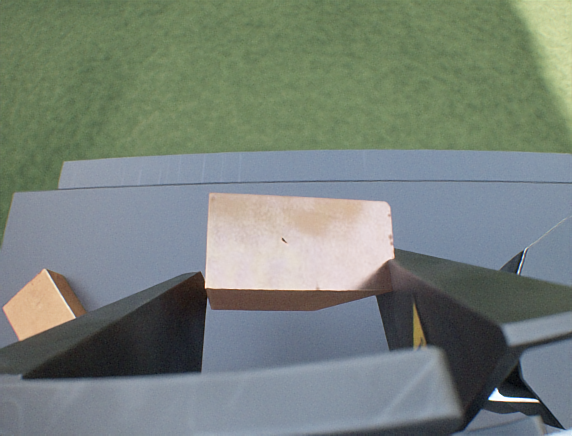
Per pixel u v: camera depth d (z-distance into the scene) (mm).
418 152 316
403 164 314
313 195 308
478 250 282
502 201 293
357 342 269
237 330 279
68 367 56
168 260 301
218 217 100
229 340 277
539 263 147
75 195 329
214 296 115
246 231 100
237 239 99
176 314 109
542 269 146
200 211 313
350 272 101
